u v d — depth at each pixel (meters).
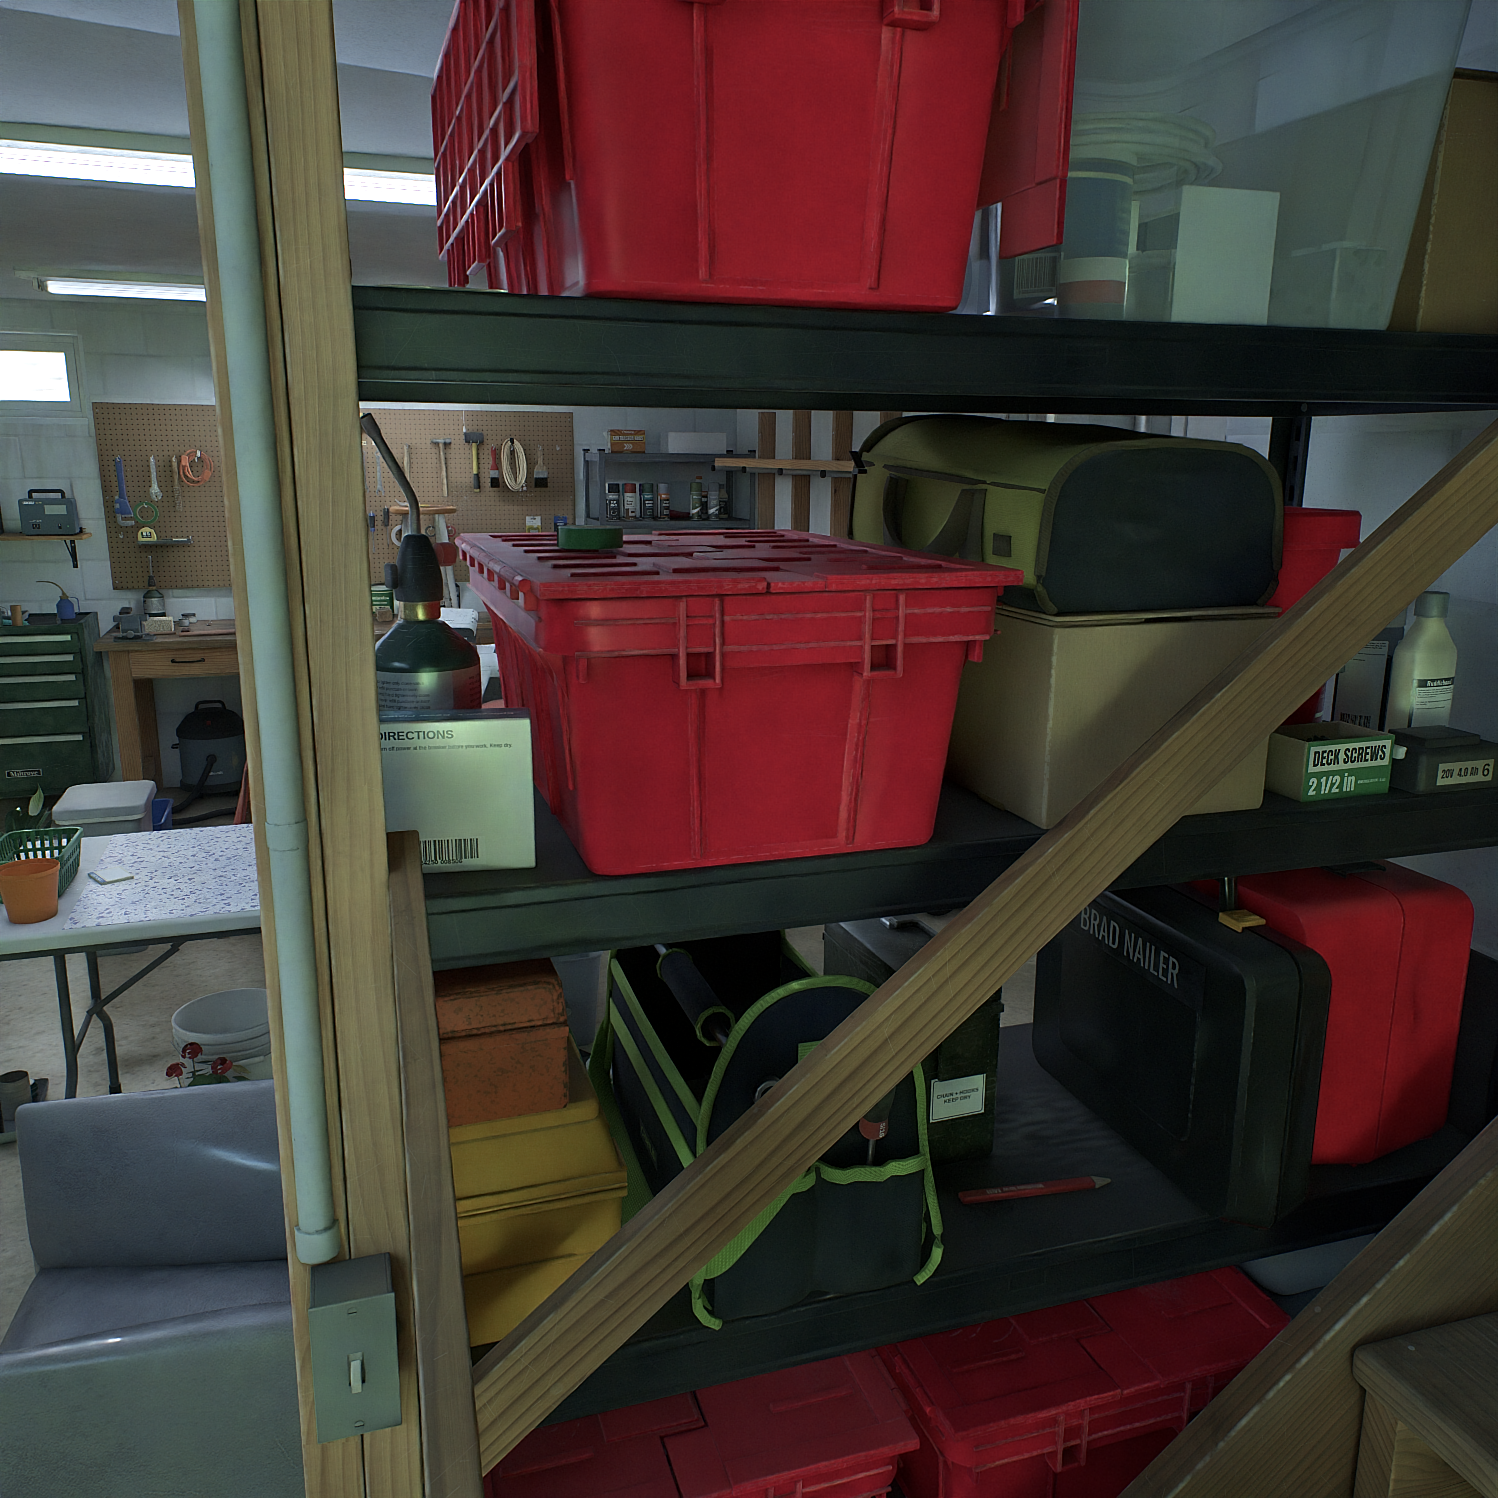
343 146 2.909
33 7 2.025
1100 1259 1.253
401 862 0.836
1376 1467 1.208
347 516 0.766
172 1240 2.070
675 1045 1.477
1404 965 1.308
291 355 0.737
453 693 1.068
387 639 1.070
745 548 1.256
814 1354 1.164
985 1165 1.375
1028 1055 1.625
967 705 1.246
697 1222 0.958
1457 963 1.350
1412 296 1.223
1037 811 1.133
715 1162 0.953
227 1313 1.606
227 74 0.688
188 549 6.525
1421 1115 1.374
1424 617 1.333
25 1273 2.807
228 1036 3.399
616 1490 1.133
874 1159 1.155
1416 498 1.043
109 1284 2.027
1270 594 1.163
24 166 2.784
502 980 1.040
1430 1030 1.354
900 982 0.977
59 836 3.183
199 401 6.413
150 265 4.882
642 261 0.879
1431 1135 1.409
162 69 2.340
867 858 1.067
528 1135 1.073
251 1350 1.560
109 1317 1.927
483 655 3.882
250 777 0.781
